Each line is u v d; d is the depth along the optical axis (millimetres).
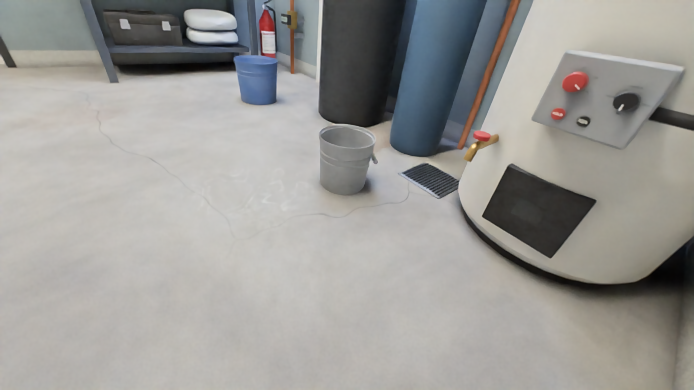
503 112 692
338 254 710
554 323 609
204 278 611
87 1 1426
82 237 669
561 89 481
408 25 1461
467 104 1331
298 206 857
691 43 409
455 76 1061
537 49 591
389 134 1432
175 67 2114
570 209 578
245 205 834
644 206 528
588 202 550
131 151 1025
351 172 878
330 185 922
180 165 980
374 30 1203
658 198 514
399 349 527
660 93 394
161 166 962
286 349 505
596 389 504
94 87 1556
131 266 617
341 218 831
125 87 1611
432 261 724
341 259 697
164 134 1167
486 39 1185
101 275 590
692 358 528
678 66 398
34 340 475
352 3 1148
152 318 527
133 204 786
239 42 2438
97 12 1808
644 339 599
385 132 1450
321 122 1473
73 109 1280
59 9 1701
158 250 661
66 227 690
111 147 1033
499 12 1119
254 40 2037
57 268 593
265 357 491
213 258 658
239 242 709
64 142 1028
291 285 619
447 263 724
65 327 497
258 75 1497
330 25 1245
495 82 1205
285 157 1110
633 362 554
